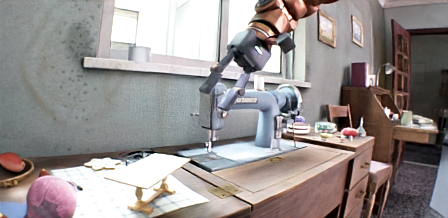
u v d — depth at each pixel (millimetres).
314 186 576
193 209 349
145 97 760
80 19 599
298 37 1442
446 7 2308
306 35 1410
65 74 586
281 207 476
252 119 1112
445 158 1380
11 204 256
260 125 793
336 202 719
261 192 425
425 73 3850
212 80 389
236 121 1043
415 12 2705
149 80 765
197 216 328
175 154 683
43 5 521
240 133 1064
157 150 696
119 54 781
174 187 430
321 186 608
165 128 816
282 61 1473
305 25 1399
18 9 475
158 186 412
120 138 709
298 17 441
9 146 485
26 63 509
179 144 857
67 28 577
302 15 444
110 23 747
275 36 440
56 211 221
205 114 622
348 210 779
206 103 619
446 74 3482
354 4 2080
